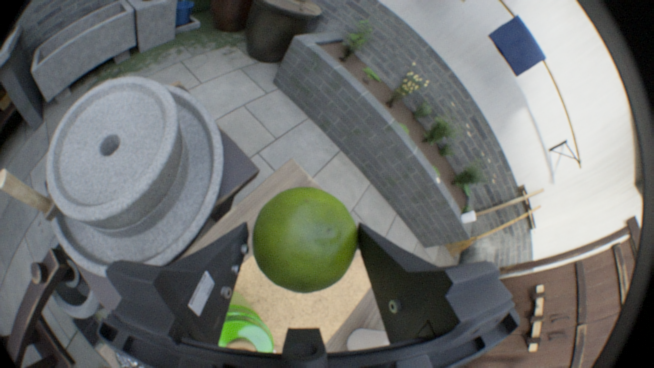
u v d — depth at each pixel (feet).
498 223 4.909
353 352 0.166
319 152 4.726
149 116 0.894
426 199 4.359
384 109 3.908
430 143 4.317
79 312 0.948
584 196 2.018
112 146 0.845
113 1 1.587
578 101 1.331
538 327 1.858
